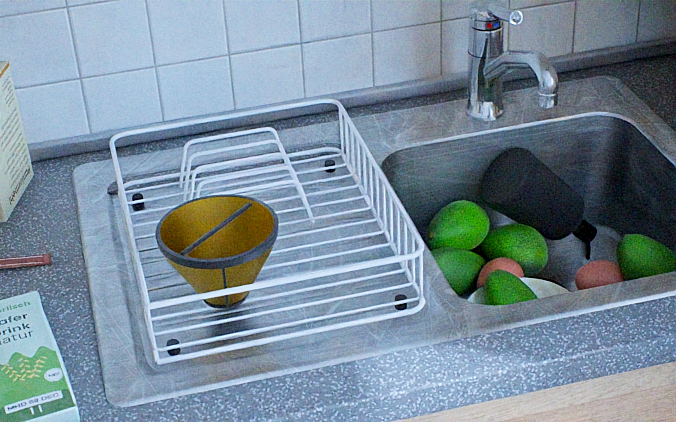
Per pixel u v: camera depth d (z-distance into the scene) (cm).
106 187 155.9
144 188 152.7
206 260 122.4
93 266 140.6
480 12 155.8
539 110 165.7
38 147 161.8
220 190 154.5
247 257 123.1
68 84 159.7
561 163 166.9
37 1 152.6
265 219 130.9
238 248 133.7
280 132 164.6
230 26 160.7
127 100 162.9
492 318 128.2
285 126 166.8
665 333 124.8
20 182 154.9
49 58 157.1
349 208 149.1
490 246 162.3
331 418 119.4
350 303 133.0
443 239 159.4
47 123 162.0
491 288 147.7
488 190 161.5
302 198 145.8
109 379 123.5
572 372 124.0
